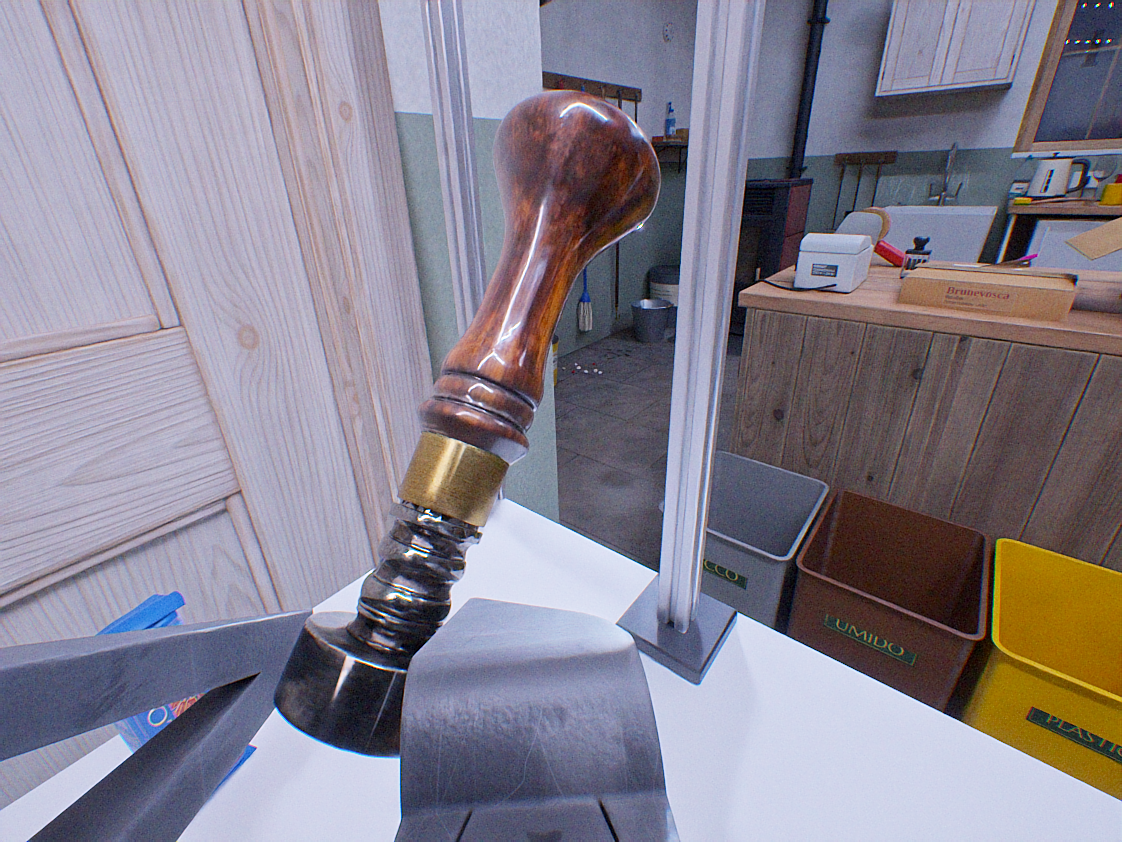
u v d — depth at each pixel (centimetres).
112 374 38.2
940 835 22.9
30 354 34.9
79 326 36.8
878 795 24.5
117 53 34.3
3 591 36.4
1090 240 97.4
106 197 36.6
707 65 20.1
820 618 97.7
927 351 101.3
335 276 46.3
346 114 40.2
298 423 50.3
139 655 7.0
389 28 42.6
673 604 32.2
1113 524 92.2
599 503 186.7
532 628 5.4
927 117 307.5
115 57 34.3
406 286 48.2
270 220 44.1
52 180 34.3
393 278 46.9
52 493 37.2
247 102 40.7
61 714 6.0
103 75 34.1
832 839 22.9
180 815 7.5
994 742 26.5
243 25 39.3
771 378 123.4
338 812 24.5
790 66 342.5
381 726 8.3
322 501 54.5
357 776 26.0
